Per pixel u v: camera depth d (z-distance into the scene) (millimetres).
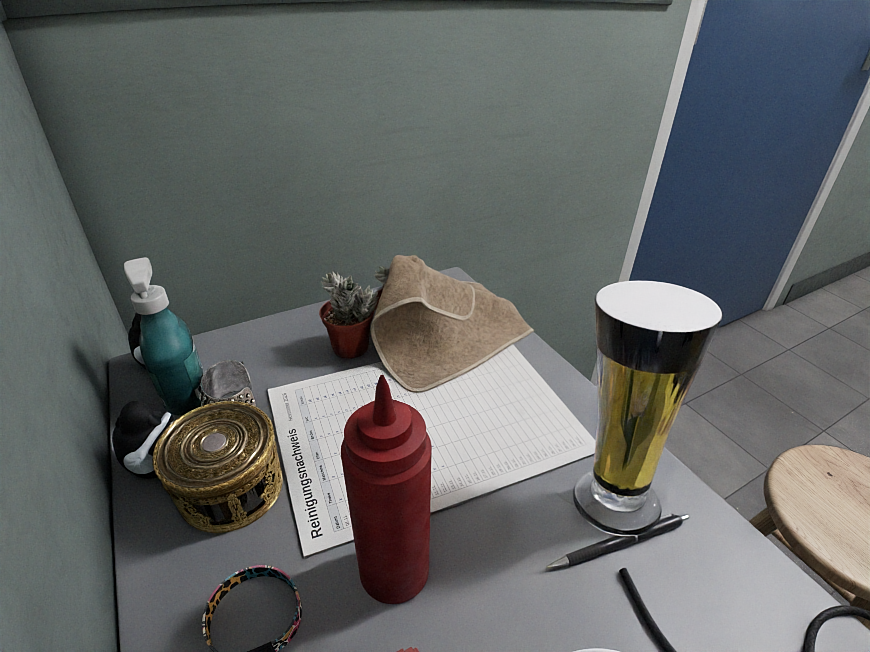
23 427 307
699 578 387
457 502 438
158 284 771
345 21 697
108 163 650
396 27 735
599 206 1169
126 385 553
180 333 488
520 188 1023
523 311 1243
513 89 889
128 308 768
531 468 469
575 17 868
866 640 346
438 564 396
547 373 585
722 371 1707
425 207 936
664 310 332
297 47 686
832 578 681
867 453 1414
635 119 1073
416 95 808
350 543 409
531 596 376
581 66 931
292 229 832
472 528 422
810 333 1899
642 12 929
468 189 962
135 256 732
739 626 357
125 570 383
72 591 301
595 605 371
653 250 1404
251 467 391
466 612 366
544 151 1000
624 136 1085
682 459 1396
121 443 424
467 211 989
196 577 381
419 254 990
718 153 1309
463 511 435
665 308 334
